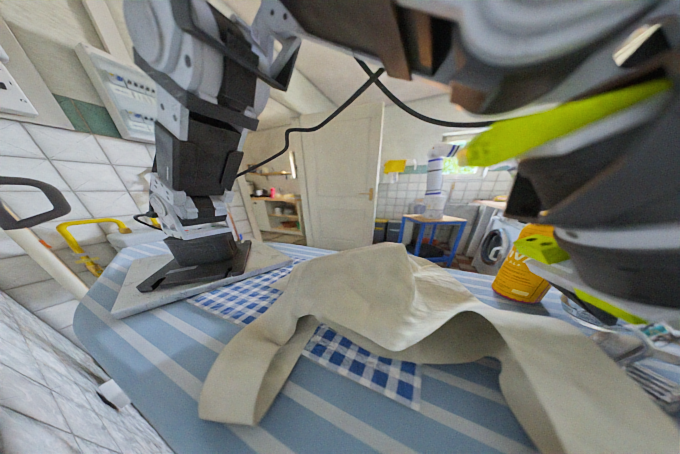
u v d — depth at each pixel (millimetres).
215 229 302
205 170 212
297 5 102
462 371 142
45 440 203
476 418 113
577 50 56
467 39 63
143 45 121
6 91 519
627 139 56
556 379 91
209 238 284
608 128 56
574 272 121
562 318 201
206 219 277
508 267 229
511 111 99
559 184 78
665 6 72
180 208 238
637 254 74
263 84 157
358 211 1964
